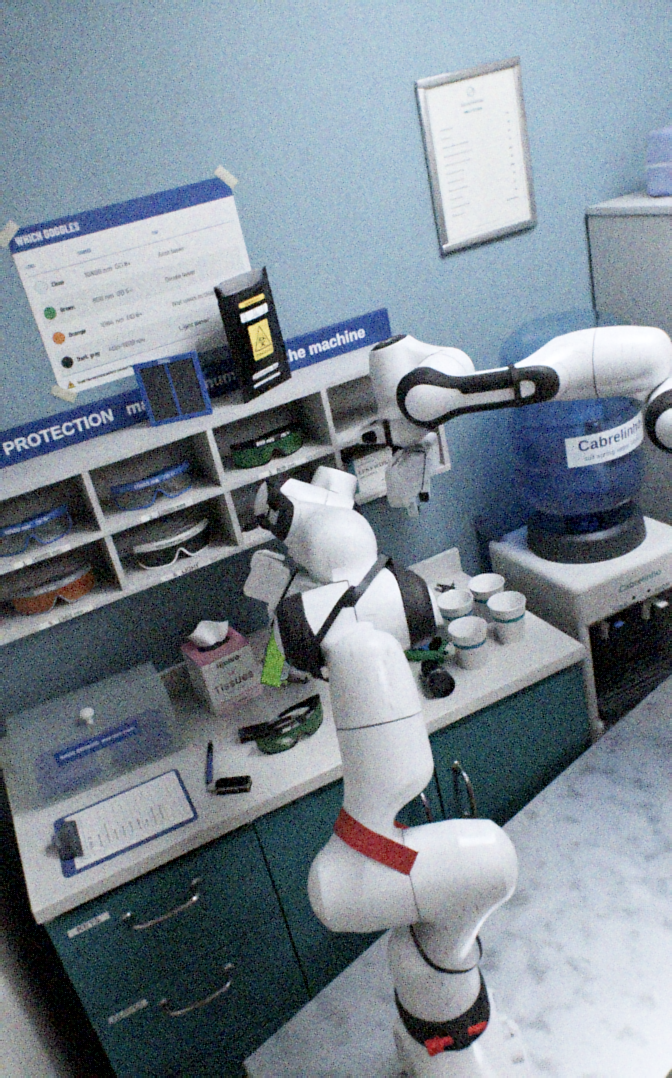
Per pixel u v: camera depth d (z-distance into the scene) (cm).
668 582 196.2
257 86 168.3
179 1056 171.3
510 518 223.1
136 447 162.4
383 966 141.5
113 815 164.4
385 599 118.2
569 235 205.2
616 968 132.5
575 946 137.2
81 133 158.9
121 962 159.3
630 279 198.9
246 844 162.4
